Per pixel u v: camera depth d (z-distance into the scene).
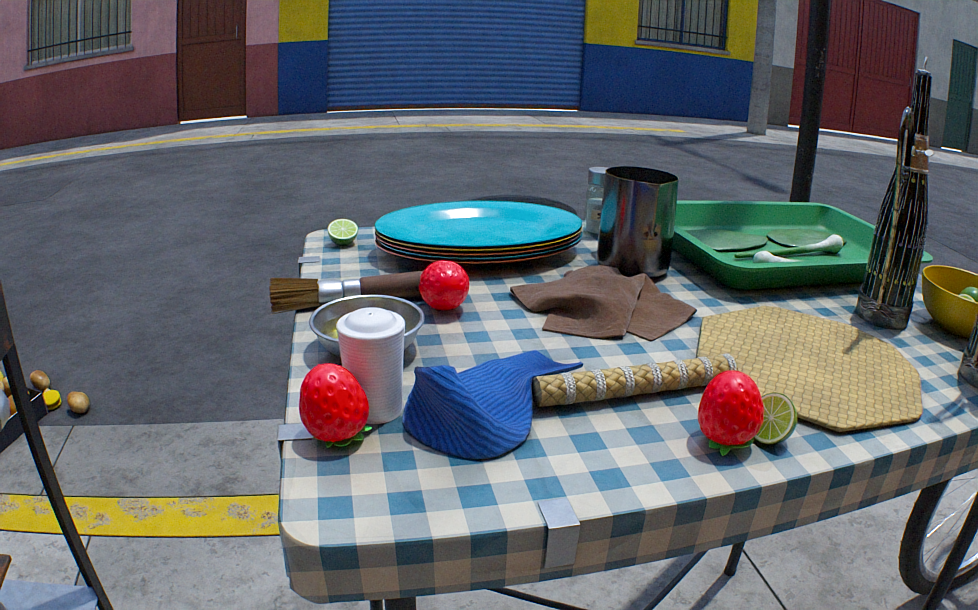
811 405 0.522
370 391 0.480
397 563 0.384
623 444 0.483
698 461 0.465
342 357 0.479
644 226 0.752
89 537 1.302
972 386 0.569
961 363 0.594
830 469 0.453
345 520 0.393
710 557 1.419
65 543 1.258
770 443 0.474
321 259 0.806
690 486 0.438
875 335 0.675
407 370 0.569
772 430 0.477
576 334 0.644
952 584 1.220
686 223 0.982
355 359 0.469
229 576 1.276
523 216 0.902
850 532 1.470
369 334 0.464
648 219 0.747
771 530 0.459
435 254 0.772
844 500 0.471
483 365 0.573
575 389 0.514
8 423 1.545
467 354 0.601
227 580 1.264
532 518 0.406
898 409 0.518
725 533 0.445
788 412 0.473
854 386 0.554
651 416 0.519
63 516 0.829
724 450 0.473
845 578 1.324
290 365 0.564
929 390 0.562
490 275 0.779
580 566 0.421
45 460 0.799
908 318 0.693
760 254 0.815
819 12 1.067
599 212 0.918
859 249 0.960
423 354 0.597
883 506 1.554
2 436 1.517
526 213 0.905
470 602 1.286
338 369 0.452
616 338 0.644
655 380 0.535
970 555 1.335
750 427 0.457
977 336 0.565
